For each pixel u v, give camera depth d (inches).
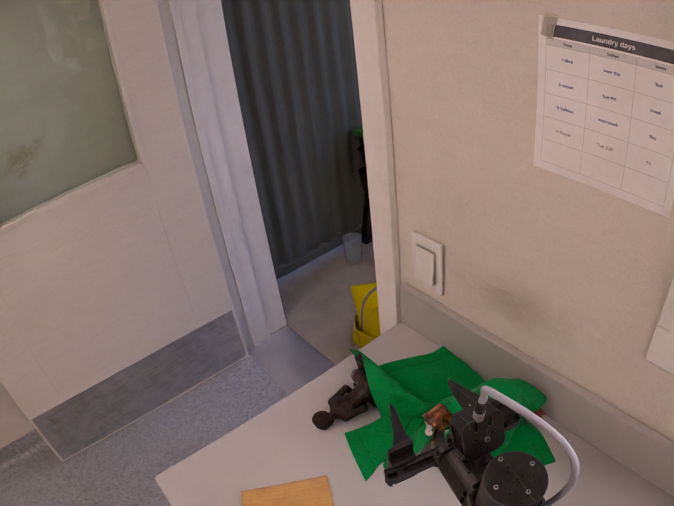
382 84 32.30
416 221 36.93
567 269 27.57
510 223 29.72
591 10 19.44
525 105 25.10
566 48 21.49
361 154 105.93
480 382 35.77
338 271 110.58
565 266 27.60
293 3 84.66
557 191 25.91
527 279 30.51
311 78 94.81
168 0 58.82
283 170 98.89
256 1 80.10
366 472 31.31
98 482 69.48
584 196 24.60
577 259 26.68
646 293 23.62
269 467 32.38
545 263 28.77
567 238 26.68
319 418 34.21
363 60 32.48
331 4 89.40
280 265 108.49
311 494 30.22
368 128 35.38
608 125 21.61
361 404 35.11
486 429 17.90
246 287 87.23
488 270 33.05
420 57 29.38
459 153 30.57
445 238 35.17
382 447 32.78
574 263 26.97
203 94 68.24
